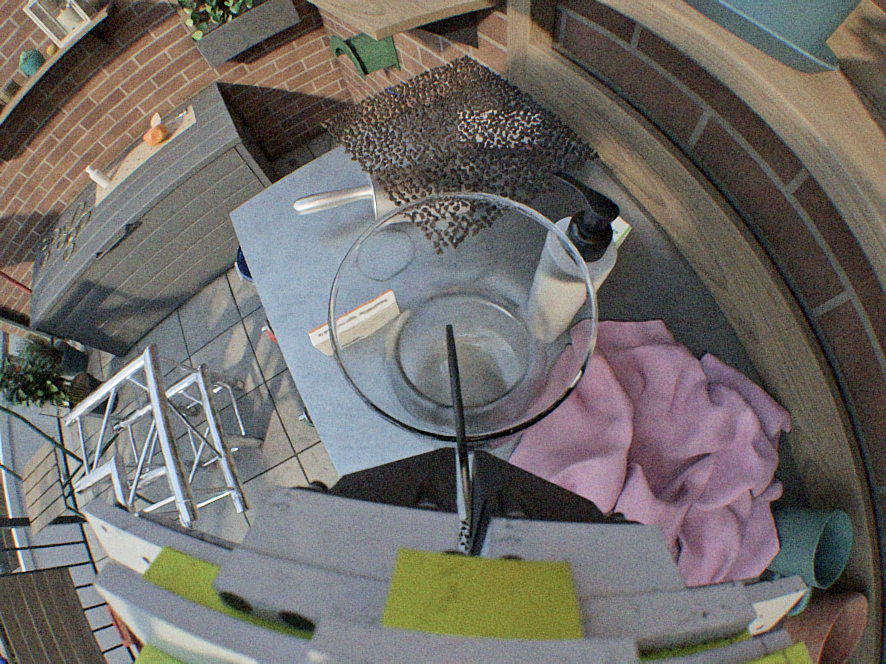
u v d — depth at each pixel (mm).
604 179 365
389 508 78
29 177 867
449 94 321
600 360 296
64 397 1185
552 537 70
